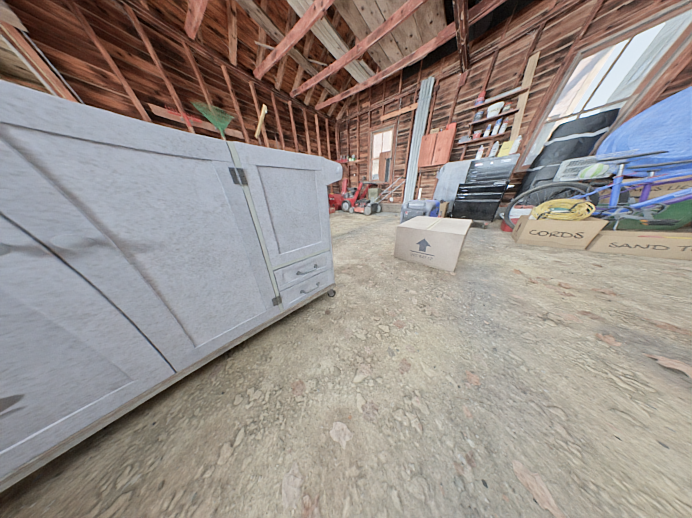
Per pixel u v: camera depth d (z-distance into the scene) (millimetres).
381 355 713
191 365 596
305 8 2167
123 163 401
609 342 808
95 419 499
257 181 574
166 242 469
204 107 2708
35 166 356
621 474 492
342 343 770
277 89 3481
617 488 475
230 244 572
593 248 1710
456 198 2740
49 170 362
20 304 386
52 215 371
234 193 537
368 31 2404
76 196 381
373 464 458
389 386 607
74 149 370
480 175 2533
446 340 779
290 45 2489
